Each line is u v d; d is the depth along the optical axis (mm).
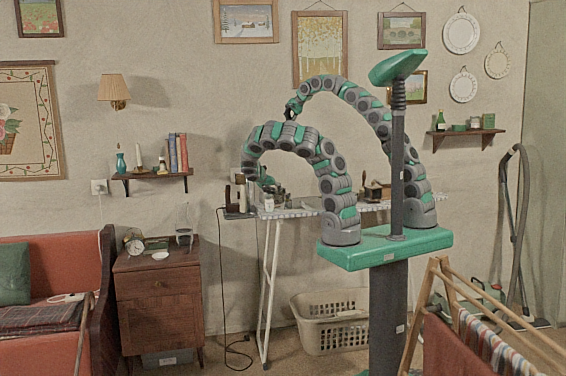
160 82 2758
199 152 2875
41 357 2234
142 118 2777
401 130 1996
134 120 2771
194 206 2932
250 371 2709
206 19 2739
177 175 2703
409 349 1689
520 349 2848
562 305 3001
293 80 2885
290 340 3018
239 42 2781
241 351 2911
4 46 2574
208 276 3034
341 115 2996
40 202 2760
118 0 2635
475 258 3377
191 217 2942
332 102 2970
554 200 2979
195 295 2622
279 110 2917
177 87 2781
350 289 3123
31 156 2690
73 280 2719
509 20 3085
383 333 2169
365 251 1976
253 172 2257
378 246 2019
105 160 2783
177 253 2709
